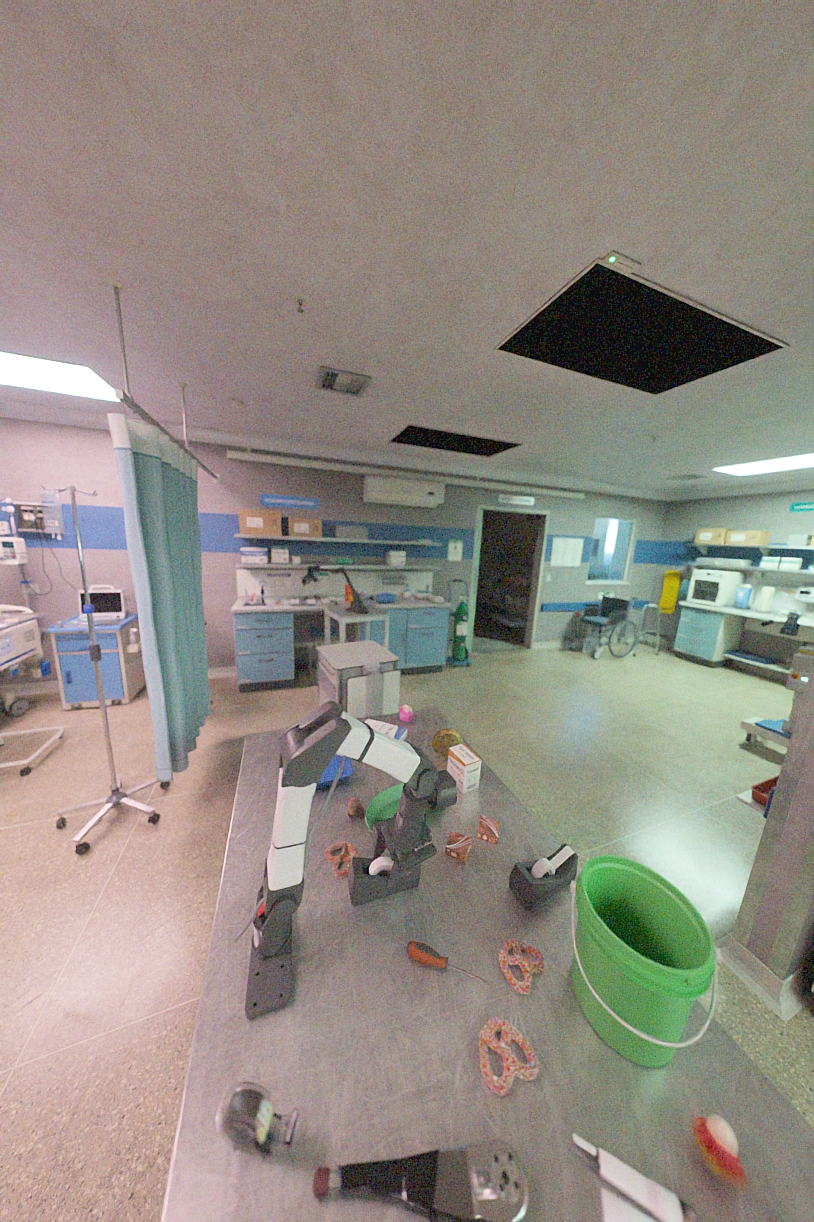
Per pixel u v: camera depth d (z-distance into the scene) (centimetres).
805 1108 101.3
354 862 71.7
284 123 81.8
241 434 338.0
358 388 225.2
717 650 479.7
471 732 294.2
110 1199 82.8
